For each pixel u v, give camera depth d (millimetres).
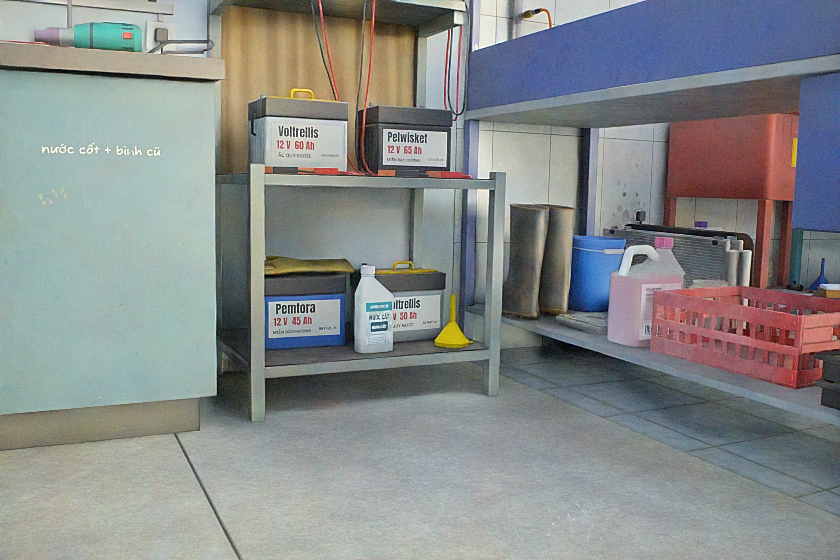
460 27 2409
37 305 1590
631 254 2076
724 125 2804
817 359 1662
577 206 2957
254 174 1857
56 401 1627
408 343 2257
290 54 2400
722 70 1654
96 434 1748
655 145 3089
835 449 1795
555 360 2716
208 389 1767
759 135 2665
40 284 1588
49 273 1593
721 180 2828
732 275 2415
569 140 2906
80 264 1617
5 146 1529
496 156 2778
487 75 2539
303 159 2082
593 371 2560
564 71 2164
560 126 2862
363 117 2216
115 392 1678
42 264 1585
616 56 1964
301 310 2143
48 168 1569
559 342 2995
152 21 2223
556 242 2499
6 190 1539
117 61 1564
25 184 1553
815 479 1601
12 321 1572
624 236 2871
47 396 1618
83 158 1595
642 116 2403
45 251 1584
